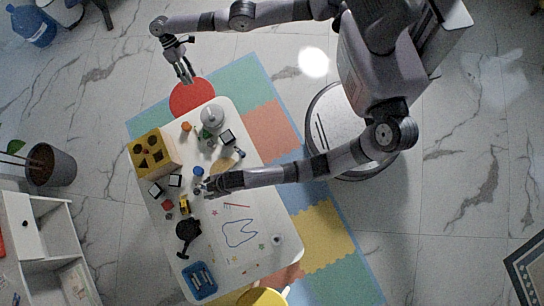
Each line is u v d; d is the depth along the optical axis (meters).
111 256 1.852
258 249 1.260
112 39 2.157
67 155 1.917
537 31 1.768
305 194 1.773
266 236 1.266
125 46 2.125
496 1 1.847
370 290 1.631
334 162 0.994
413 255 1.641
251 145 1.342
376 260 1.663
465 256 1.596
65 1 1.761
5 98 2.229
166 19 1.036
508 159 1.656
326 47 1.926
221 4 2.084
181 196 1.329
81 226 1.915
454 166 1.697
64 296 1.762
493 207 1.621
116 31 2.166
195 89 1.655
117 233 1.874
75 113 2.079
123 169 1.946
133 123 1.989
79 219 1.926
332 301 1.646
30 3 2.051
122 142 1.982
